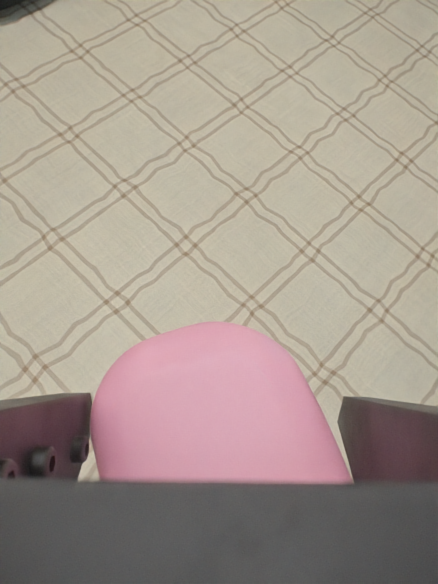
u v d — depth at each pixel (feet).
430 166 1.099
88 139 1.001
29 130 0.991
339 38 1.239
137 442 0.356
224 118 1.076
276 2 1.265
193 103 1.082
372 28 1.274
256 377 0.363
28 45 1.088
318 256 0.960
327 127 1.106
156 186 0.975
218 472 0.340
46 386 0.788
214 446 0.346
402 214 1.032
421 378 0.882
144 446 0.354
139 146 1.012
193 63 1.133
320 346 0.881
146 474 0.348
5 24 1.100
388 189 1.055
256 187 1.009
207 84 1.112
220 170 1.015
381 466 0.307
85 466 0.747
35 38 1.100
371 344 0.896
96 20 1.149
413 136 1.131
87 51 1.104
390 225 1.015
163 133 1.035
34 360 0.803
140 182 0.973
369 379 0.867
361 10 1.299
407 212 1.036
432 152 1.118
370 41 1.251
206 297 0.891
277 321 0.890
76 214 0.926
